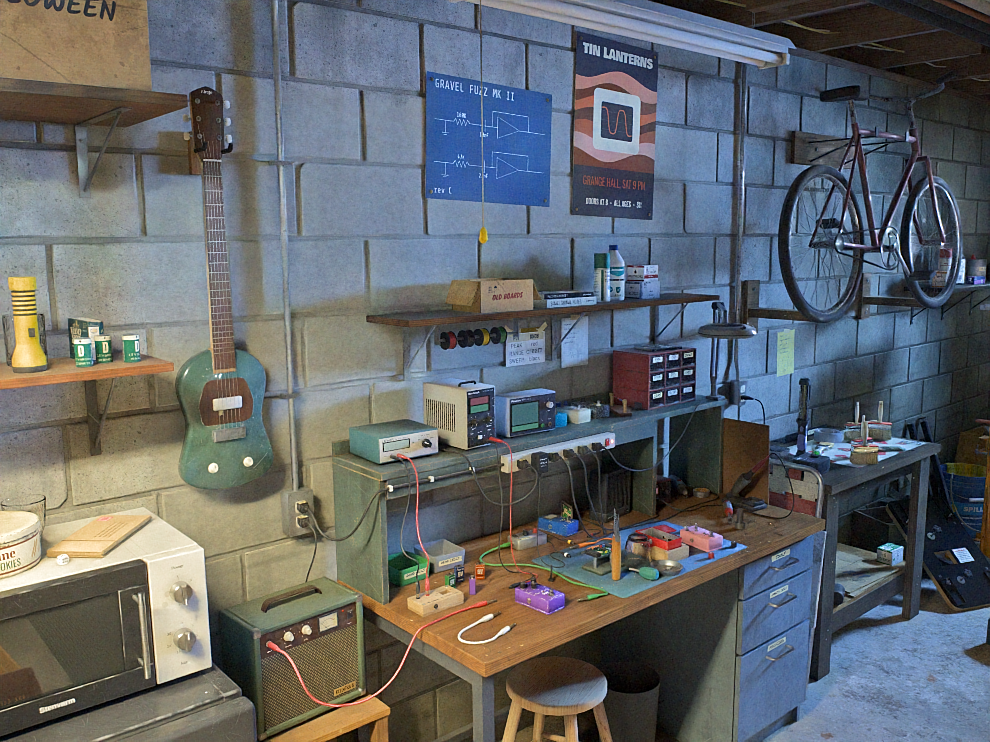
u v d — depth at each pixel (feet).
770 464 11.002
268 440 7.167
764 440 10.050
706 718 9.320
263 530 7.503
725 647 9.029
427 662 8.872
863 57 13.817
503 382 9.142
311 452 7.729
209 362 6.769
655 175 10.387
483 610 7.294
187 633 5.471
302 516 7.534
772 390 12.601
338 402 7.855
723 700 9.119
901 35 11.405
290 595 7.045
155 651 5.452
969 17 7.334
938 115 15.237
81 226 6.275
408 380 8.302
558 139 9.283
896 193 12.300
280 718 6.834
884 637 12.075
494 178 8.747
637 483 9.841
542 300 8.662
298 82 7.270
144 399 6.709
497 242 8.883
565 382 9.753
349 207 7.713
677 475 10.998
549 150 9.197
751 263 11.903
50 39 4.993
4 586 4.958
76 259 6.278
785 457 11.728
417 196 8.176
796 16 10.424
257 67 7.015
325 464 7.837
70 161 6.178
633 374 9.846
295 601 7.108
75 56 5.095
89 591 5.143
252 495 7.400
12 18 4.848
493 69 8.606
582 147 9.514
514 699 7.887
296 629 6.851
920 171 14.997
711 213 11.191
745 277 11.845
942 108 15.314
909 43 13.245
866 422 11.243
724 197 11.337
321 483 7.831
